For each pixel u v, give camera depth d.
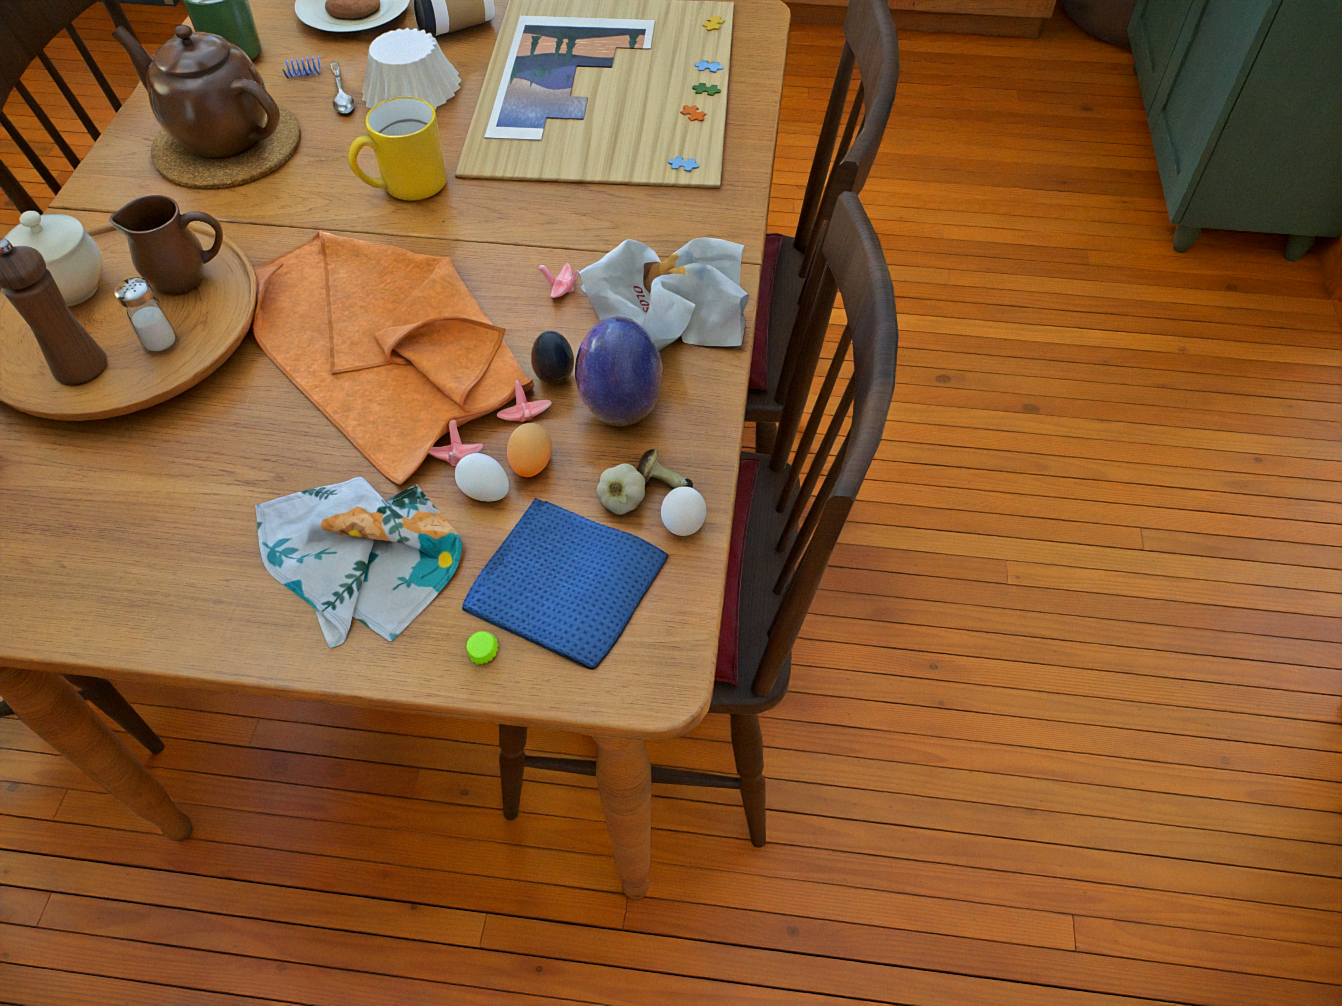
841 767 1.702
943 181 2.572
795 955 1.536
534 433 1.075
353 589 1.008
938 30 2.951
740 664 1.306
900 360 2.225
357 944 1.548
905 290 2.349
